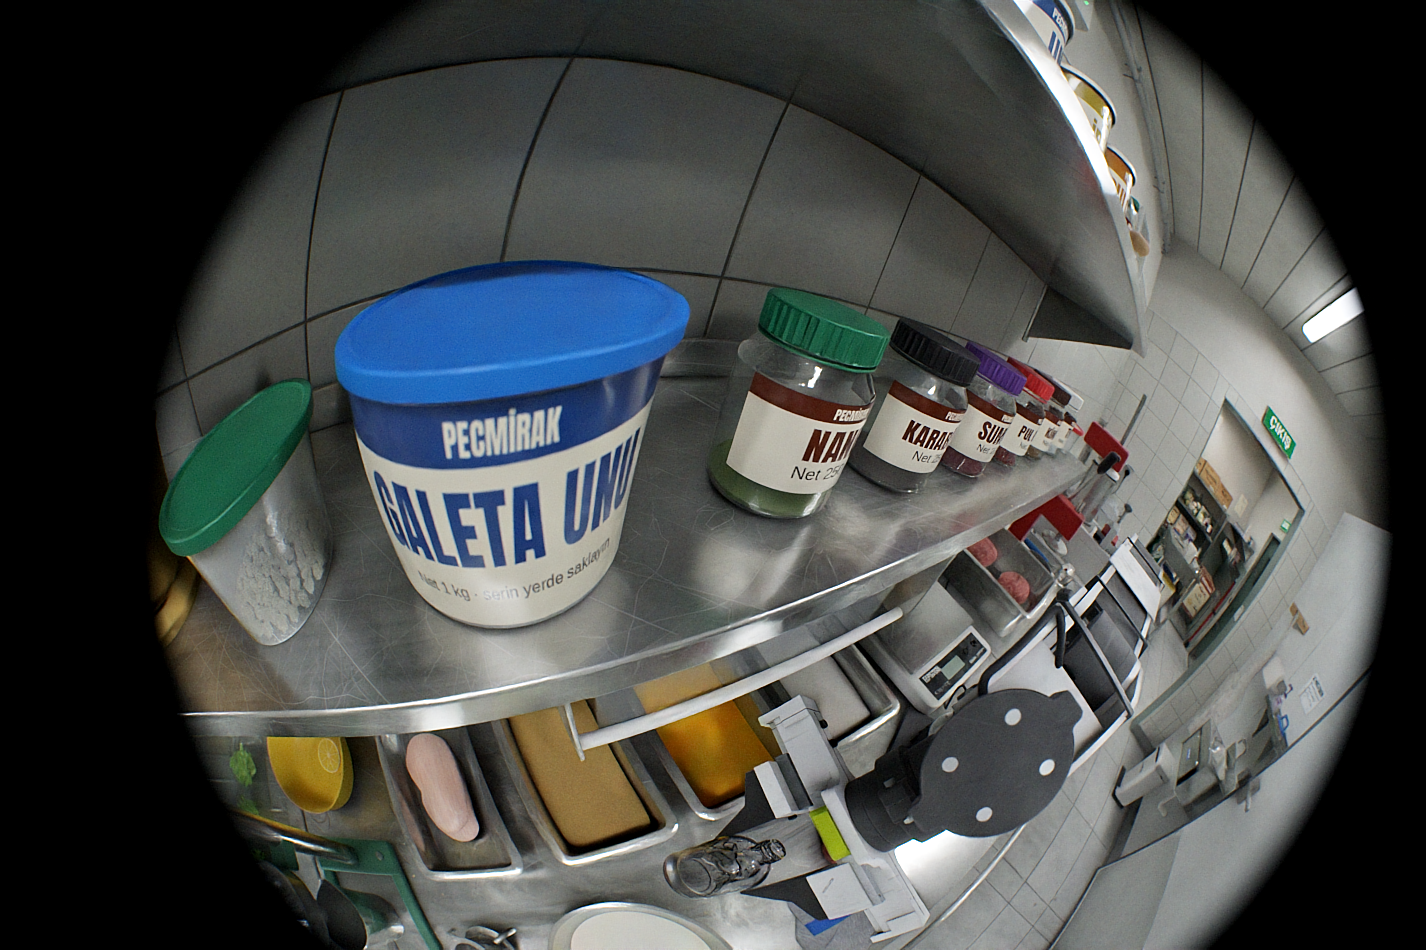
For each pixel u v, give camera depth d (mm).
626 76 154
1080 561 1156
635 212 261
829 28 83
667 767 416
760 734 519
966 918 804
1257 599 907
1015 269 562
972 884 381
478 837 271
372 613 122
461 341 90
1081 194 153
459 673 130
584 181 217
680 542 233
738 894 341
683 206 278
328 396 166
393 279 166
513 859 242
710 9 71
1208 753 619
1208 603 2872
